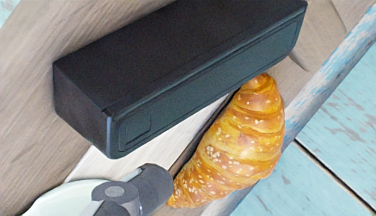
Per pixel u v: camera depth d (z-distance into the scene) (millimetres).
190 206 633
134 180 259
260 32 443
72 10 396
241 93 590
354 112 757
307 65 575
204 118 596
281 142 611
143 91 401
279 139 605
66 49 414
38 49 397
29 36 386
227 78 453
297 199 770
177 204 629
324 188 759
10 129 426
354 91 760
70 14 397
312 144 771
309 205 763
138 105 400
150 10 445
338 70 734
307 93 716
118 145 415
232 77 457
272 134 596
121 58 416
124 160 548
